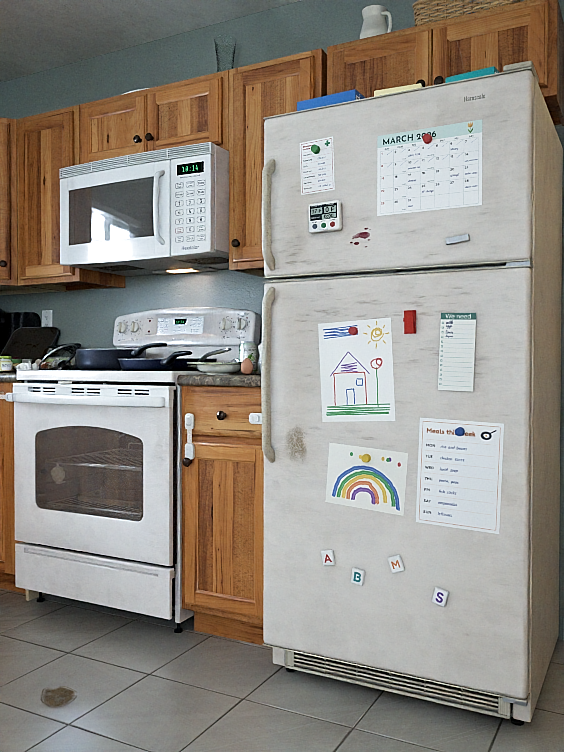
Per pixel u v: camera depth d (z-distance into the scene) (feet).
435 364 5.920
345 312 6.301
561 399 7.810
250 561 7.367
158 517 7.747
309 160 6.447
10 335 11.833
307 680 6.802
